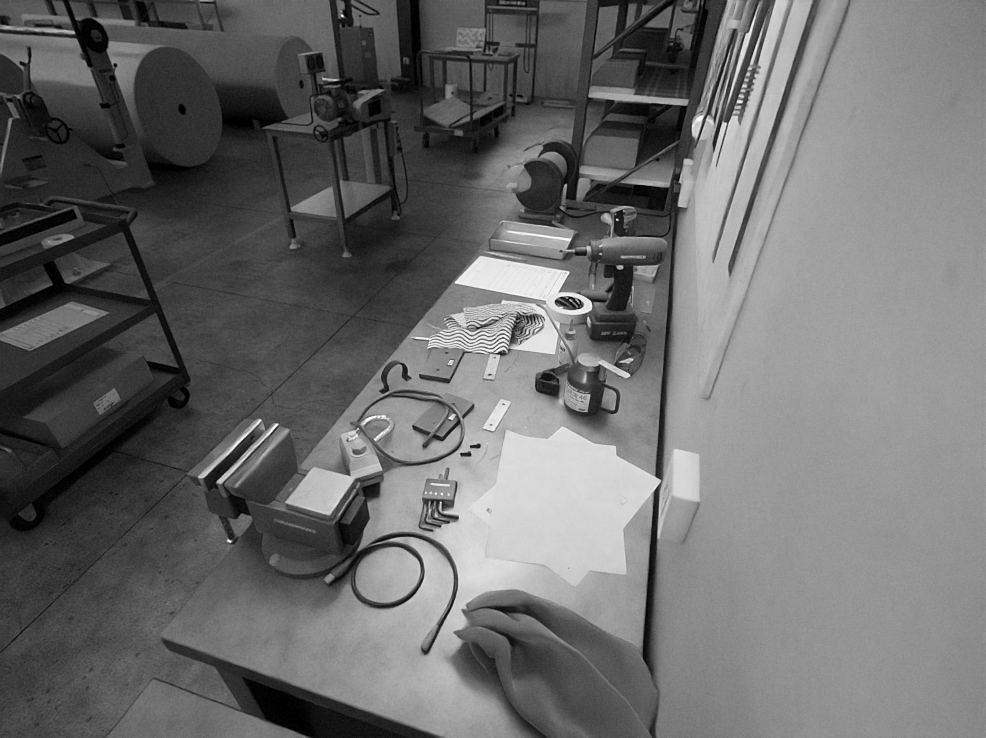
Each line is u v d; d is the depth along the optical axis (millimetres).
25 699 1388
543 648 673
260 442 751
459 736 609
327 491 738
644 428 1050
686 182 1712
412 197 4764
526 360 1229
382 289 3313
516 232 1856
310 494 732
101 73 4213
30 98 3674
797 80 520
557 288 1529
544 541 826
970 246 216
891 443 244
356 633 701
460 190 4973
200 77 5155
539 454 980
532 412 1079
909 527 218
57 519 1847
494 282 1547
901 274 267
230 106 6557
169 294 3173
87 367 2084
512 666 658
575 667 642
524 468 950
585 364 1018
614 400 1119
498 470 940
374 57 8621
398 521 849
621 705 618
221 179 5008
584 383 1022
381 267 3569
